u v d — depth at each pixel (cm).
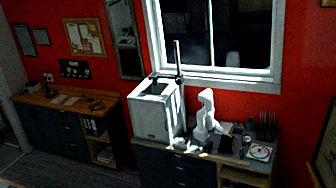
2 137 521.9
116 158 383.4
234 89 294.0
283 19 244.1
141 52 329.0
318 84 255.7
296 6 237.2
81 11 345.9
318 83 255.4
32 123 433.8
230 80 292.2
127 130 401.5
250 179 268.8
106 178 390.9
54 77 425.0
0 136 523.3
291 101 273.6
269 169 247.5
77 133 391.2
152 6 307.9
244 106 298.9
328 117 244.1
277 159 308.4
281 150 301.4
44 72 430.7
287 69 262.3
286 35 250.2
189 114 337.4
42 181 406.6
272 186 280.2
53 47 397.2
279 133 293.9
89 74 383.0
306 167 296.6
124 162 406.1
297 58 254.3
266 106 287.5
